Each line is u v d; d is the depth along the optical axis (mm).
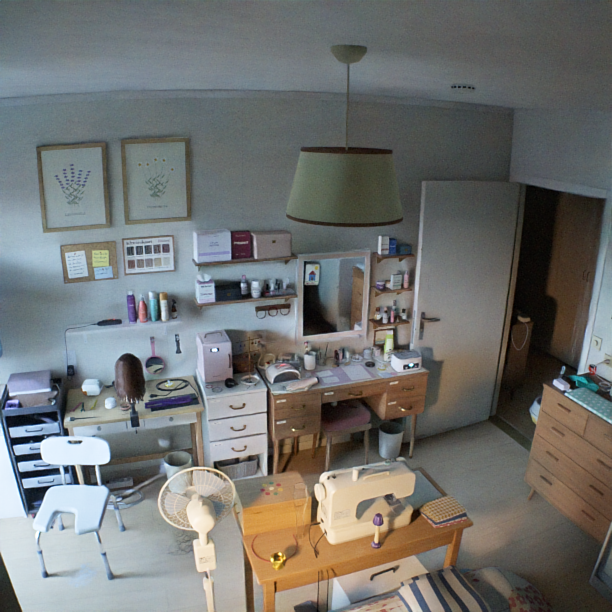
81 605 2555
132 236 3208
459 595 1900
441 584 1928
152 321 3317
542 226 5780
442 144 3720
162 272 3326
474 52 1375
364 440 3820
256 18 1047
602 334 3271
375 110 3477
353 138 3488
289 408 3423
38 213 2971
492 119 3795
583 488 2920
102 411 3097
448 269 3832
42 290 3113
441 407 4229
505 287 4126
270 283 3538
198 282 3350
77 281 3161
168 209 3223
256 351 3720
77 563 2849
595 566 2649
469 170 3861
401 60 1653
